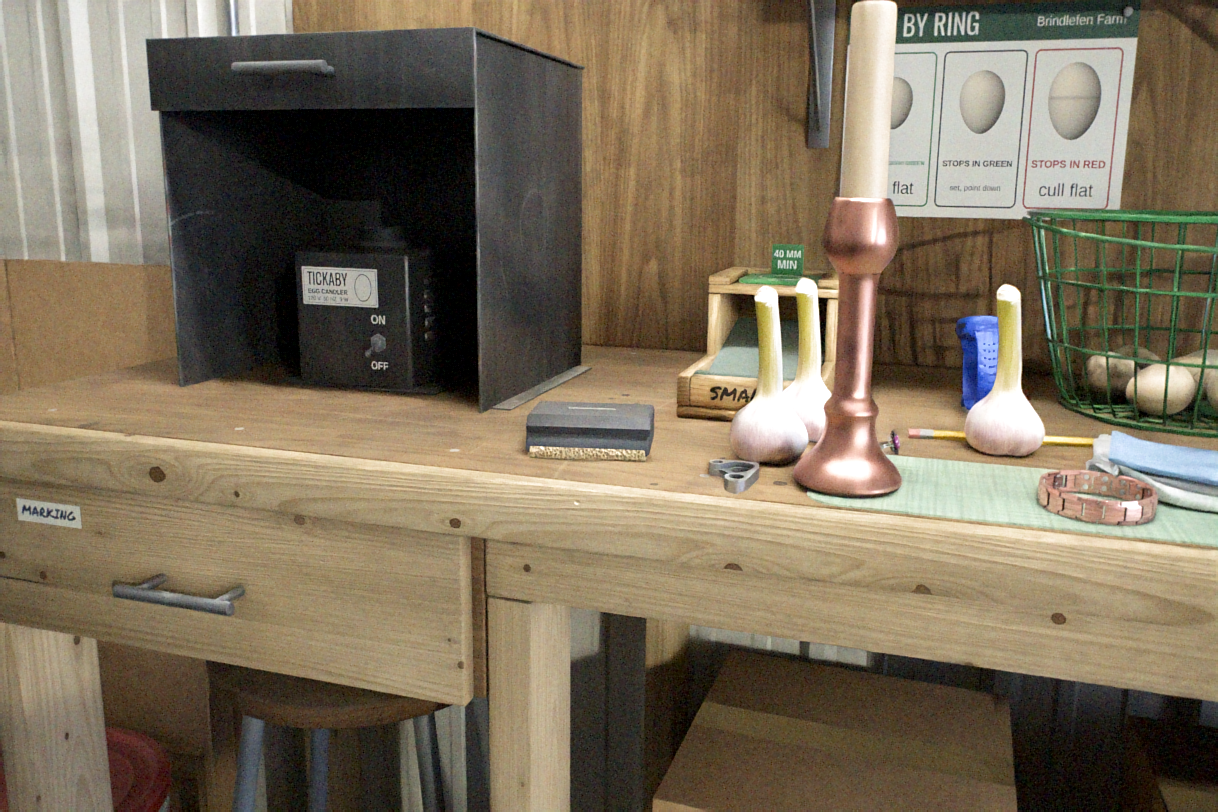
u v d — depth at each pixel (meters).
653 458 0.749
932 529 0.606
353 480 0.726
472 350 1.174
